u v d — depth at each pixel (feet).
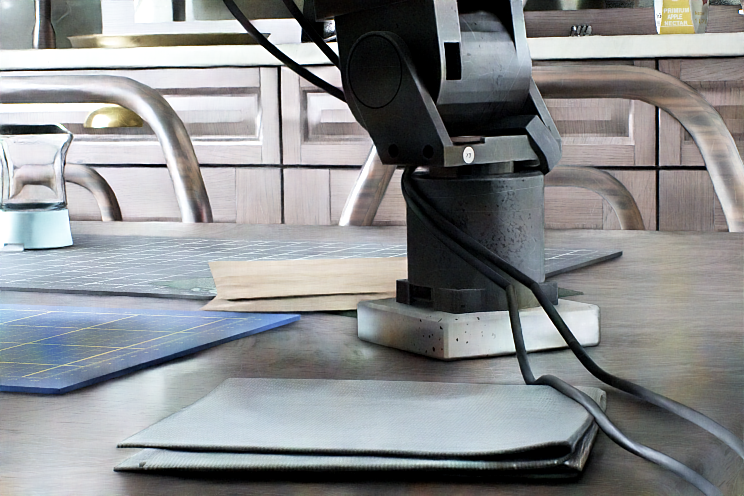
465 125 2.704
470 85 2.648
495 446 1.859
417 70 2.608
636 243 4.198
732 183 4.900
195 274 3.634
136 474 1.887
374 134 2.653
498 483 1.816
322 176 8.974
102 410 2.248
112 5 11.012
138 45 9.503
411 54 2.617
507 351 2.606
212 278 3.523
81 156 9.483
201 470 1.842
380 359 2.599
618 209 5.047
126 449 2.013
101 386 2.419
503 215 2.623
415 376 2.451
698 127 4.949
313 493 1.787
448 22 2.614
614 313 3.032
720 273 3.575
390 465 1.825
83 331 2.879
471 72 2.644
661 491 1.783
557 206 8.534
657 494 1.770
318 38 2.781
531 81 2.775
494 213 2.619
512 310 2.504
